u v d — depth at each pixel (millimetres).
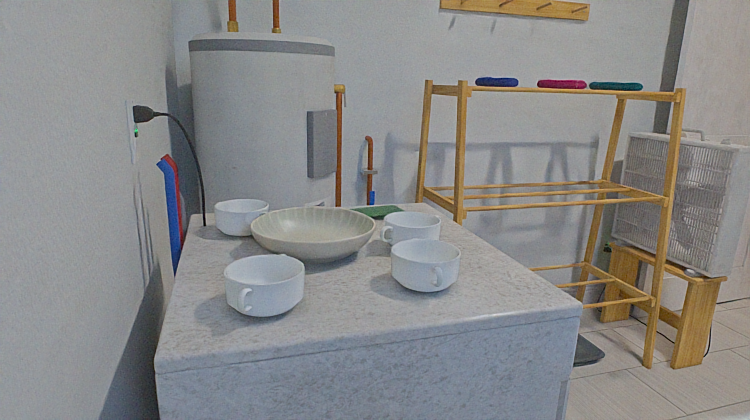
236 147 1362
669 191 1868
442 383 644
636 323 2404
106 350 634
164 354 528
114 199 722
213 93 1343
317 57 1389
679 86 2145
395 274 705
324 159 1472
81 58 590
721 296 2626
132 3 939
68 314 500
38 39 455
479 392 667
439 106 2028
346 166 1977
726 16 2135
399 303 667
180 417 545
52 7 497
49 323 448
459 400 661
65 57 531
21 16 419
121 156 783
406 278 688
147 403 882
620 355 2112
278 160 1384
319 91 1422
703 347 2027
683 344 1982
